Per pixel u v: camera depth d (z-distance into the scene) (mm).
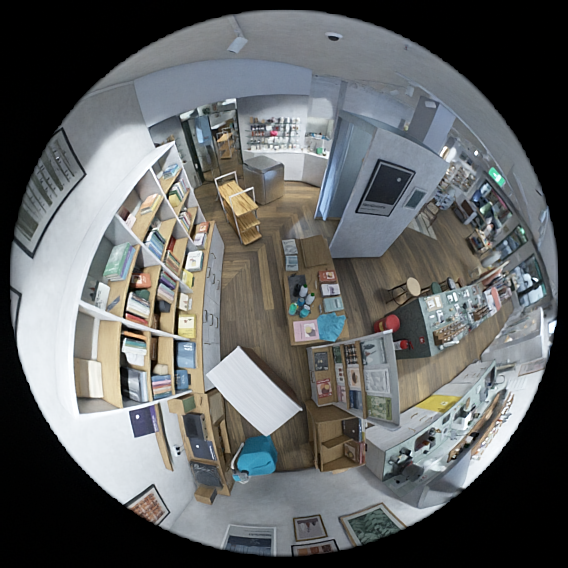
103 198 637
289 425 1867
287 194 3846
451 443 646
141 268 1207
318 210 3244
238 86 1108
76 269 418
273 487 1039
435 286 2181
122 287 778
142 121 690
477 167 3083
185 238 1782
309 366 2158
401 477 641
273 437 1766
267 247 3121
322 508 547
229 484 943
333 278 1948
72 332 302
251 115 2422
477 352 2134
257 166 2815
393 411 811
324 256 2050
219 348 2230
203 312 1853
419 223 3814
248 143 3134
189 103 931
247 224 2730
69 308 328
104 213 595
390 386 915
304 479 1192
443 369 2106
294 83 1522
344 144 1649
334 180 2217
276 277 2865
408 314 1997
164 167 1331
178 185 1460
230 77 904
